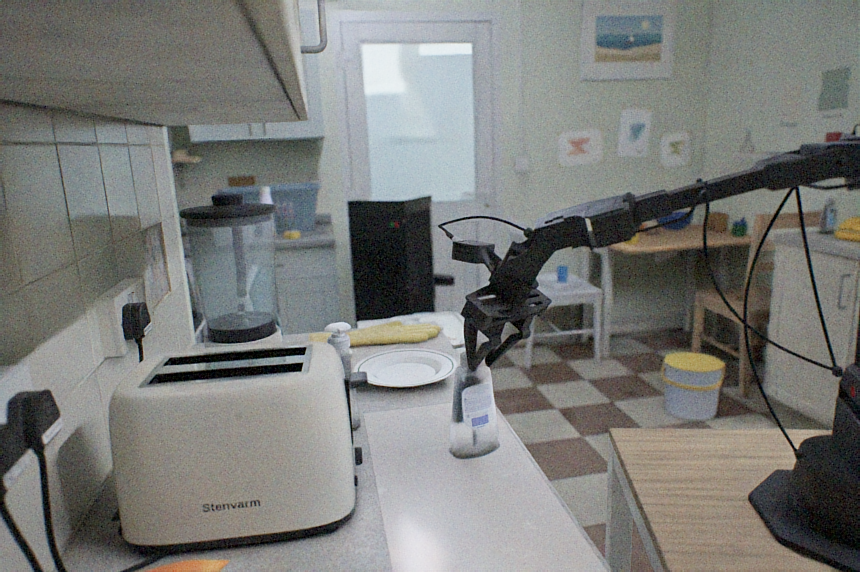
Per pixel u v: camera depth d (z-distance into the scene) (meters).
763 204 3.445
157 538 0.654
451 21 3.473
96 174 0.884
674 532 0.700
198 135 3.066
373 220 2.776
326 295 3.072
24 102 0.658
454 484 0.778
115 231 0.945
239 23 0.299
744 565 0.642
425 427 0.938
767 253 3.445
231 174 3.419
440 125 3.601
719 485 0.789
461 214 3.726
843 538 0.657
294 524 0.671
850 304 2.254
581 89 3.699
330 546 0.669
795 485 0.712
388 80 3.488
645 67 3.730
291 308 3.060
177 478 0.641
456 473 0.804
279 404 0.642
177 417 0.629
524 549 0.649
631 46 3.683
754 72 3.430
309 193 3.155
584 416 2.924
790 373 2.582
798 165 0.596
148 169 1.160
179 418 0.630
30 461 0.628
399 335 1.345
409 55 3.480
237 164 3.414
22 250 0.648
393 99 3.516
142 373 0.689
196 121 1.173
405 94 3.523
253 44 0.360
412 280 2.803
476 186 3.717
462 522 0.699
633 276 4.045
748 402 3.001
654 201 0.665
